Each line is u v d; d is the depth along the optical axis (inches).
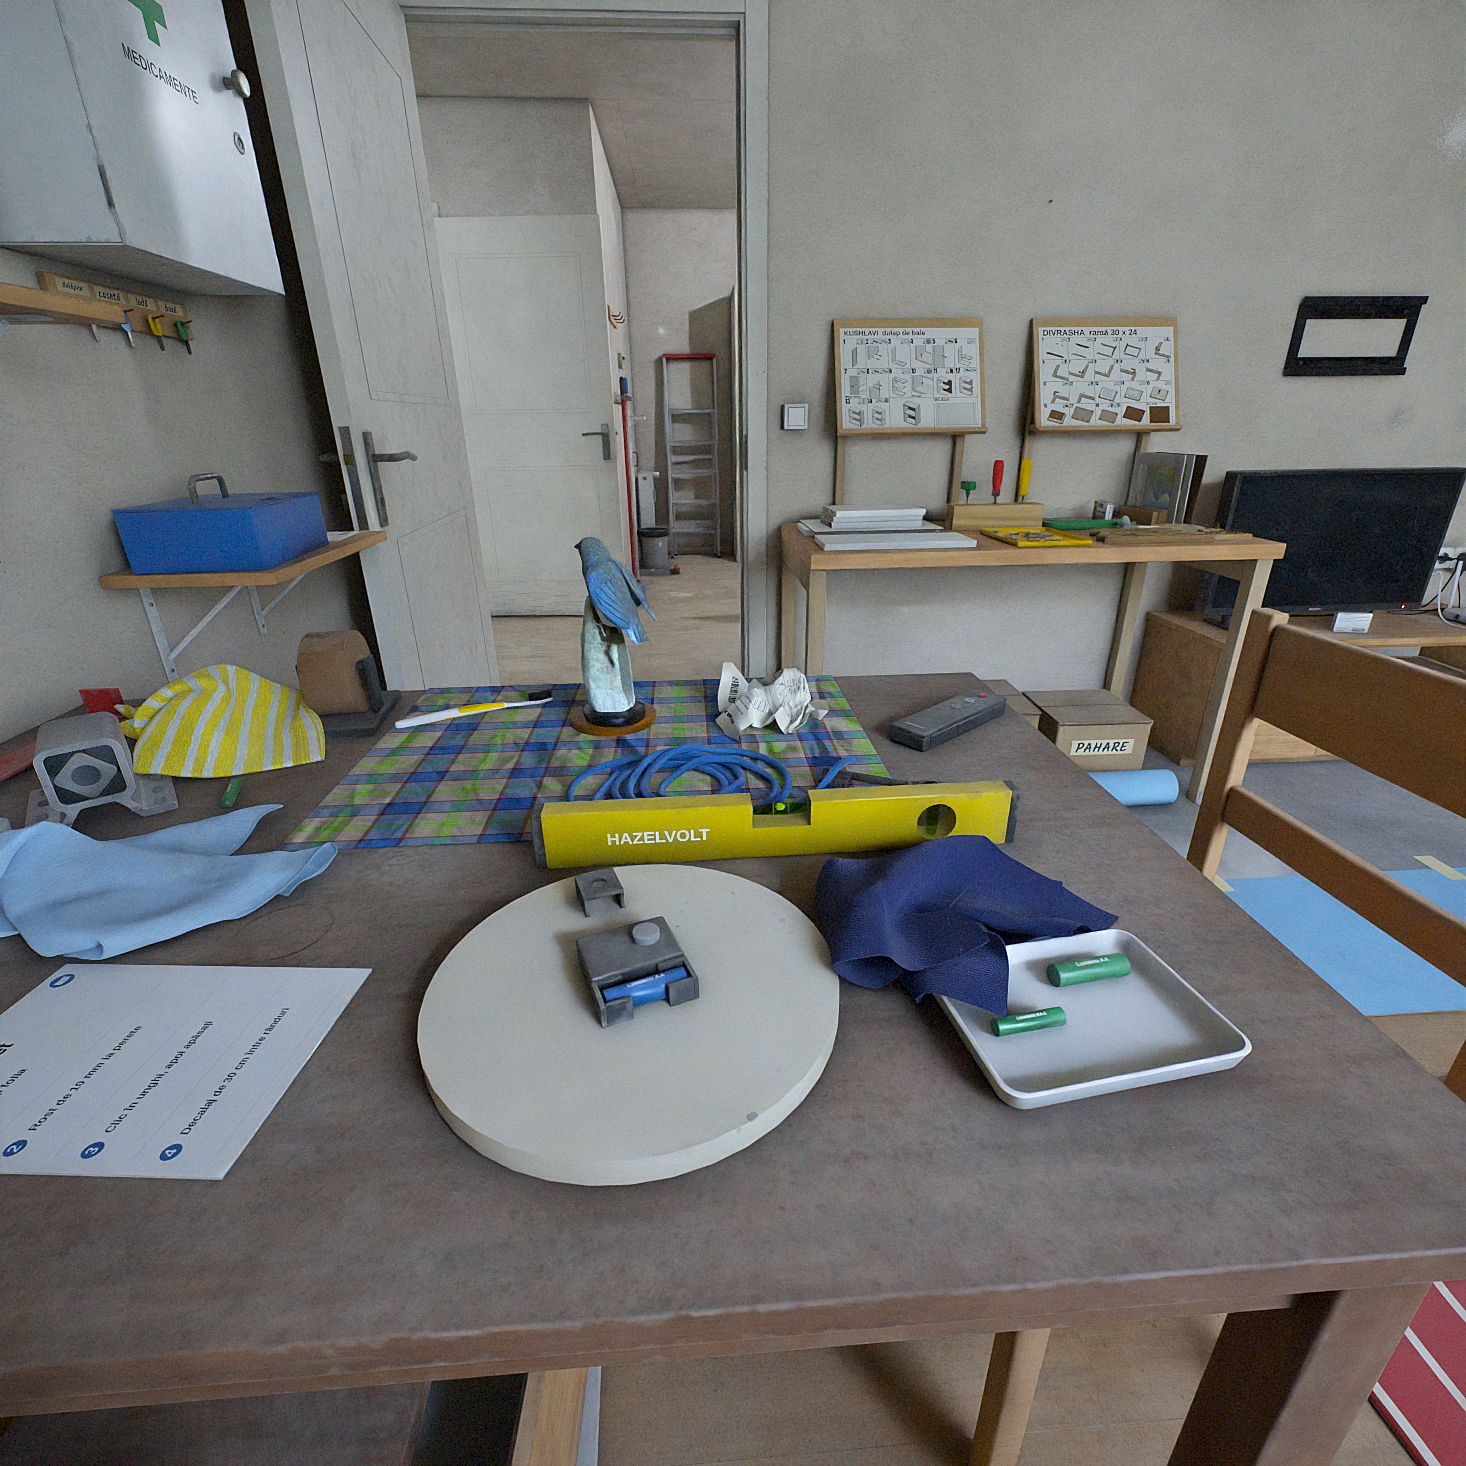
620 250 210.10
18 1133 15.02
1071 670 107.00
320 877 23.51
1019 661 105.91
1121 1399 35.06
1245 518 89.11
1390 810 87.26
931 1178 13.98
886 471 94.54
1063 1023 17.06
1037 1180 13.92
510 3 74.20
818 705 35.09
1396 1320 15.16
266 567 42.38
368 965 19.66
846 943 18.07
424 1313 11.96
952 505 87.60
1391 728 27.56
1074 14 77.89
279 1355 11.61
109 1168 14.29
